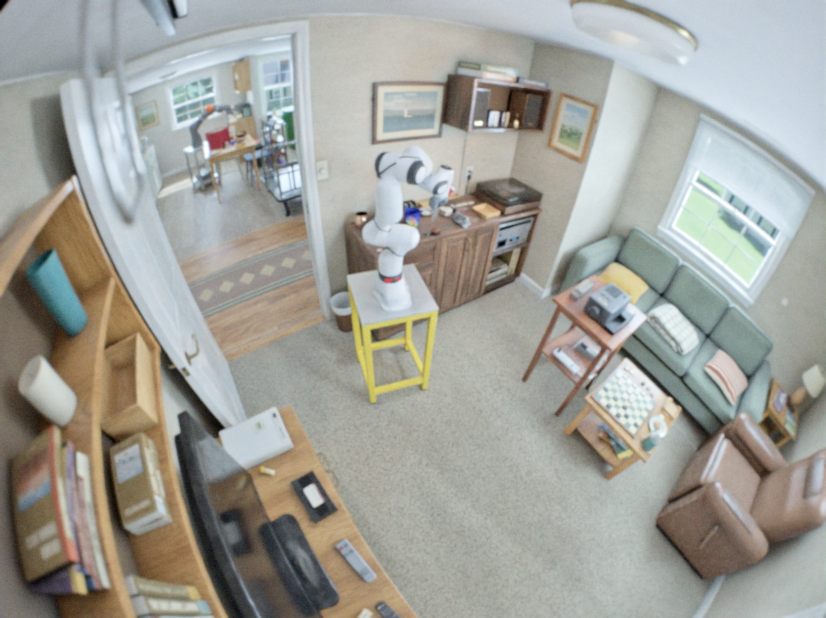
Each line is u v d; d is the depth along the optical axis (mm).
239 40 944
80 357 368
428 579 1383
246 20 853
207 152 3592
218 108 3541
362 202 2048
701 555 1183
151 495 420
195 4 404
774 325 1702
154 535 407
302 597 722
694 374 1875
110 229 574
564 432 2009
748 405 1536
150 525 403
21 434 202
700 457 1564
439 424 2027
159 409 596
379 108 1635
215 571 478
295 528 989
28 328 288
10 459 154
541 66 1841
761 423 1808
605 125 1789
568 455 1908
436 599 1308
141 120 3834
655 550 1419
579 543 1512
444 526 1592
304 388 2122
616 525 1569
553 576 1386
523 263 2878
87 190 464
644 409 1648
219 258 3059
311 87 1342
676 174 2090
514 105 2017
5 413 175
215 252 3133
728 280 2000
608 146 1975
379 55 1392
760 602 598
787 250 1416
